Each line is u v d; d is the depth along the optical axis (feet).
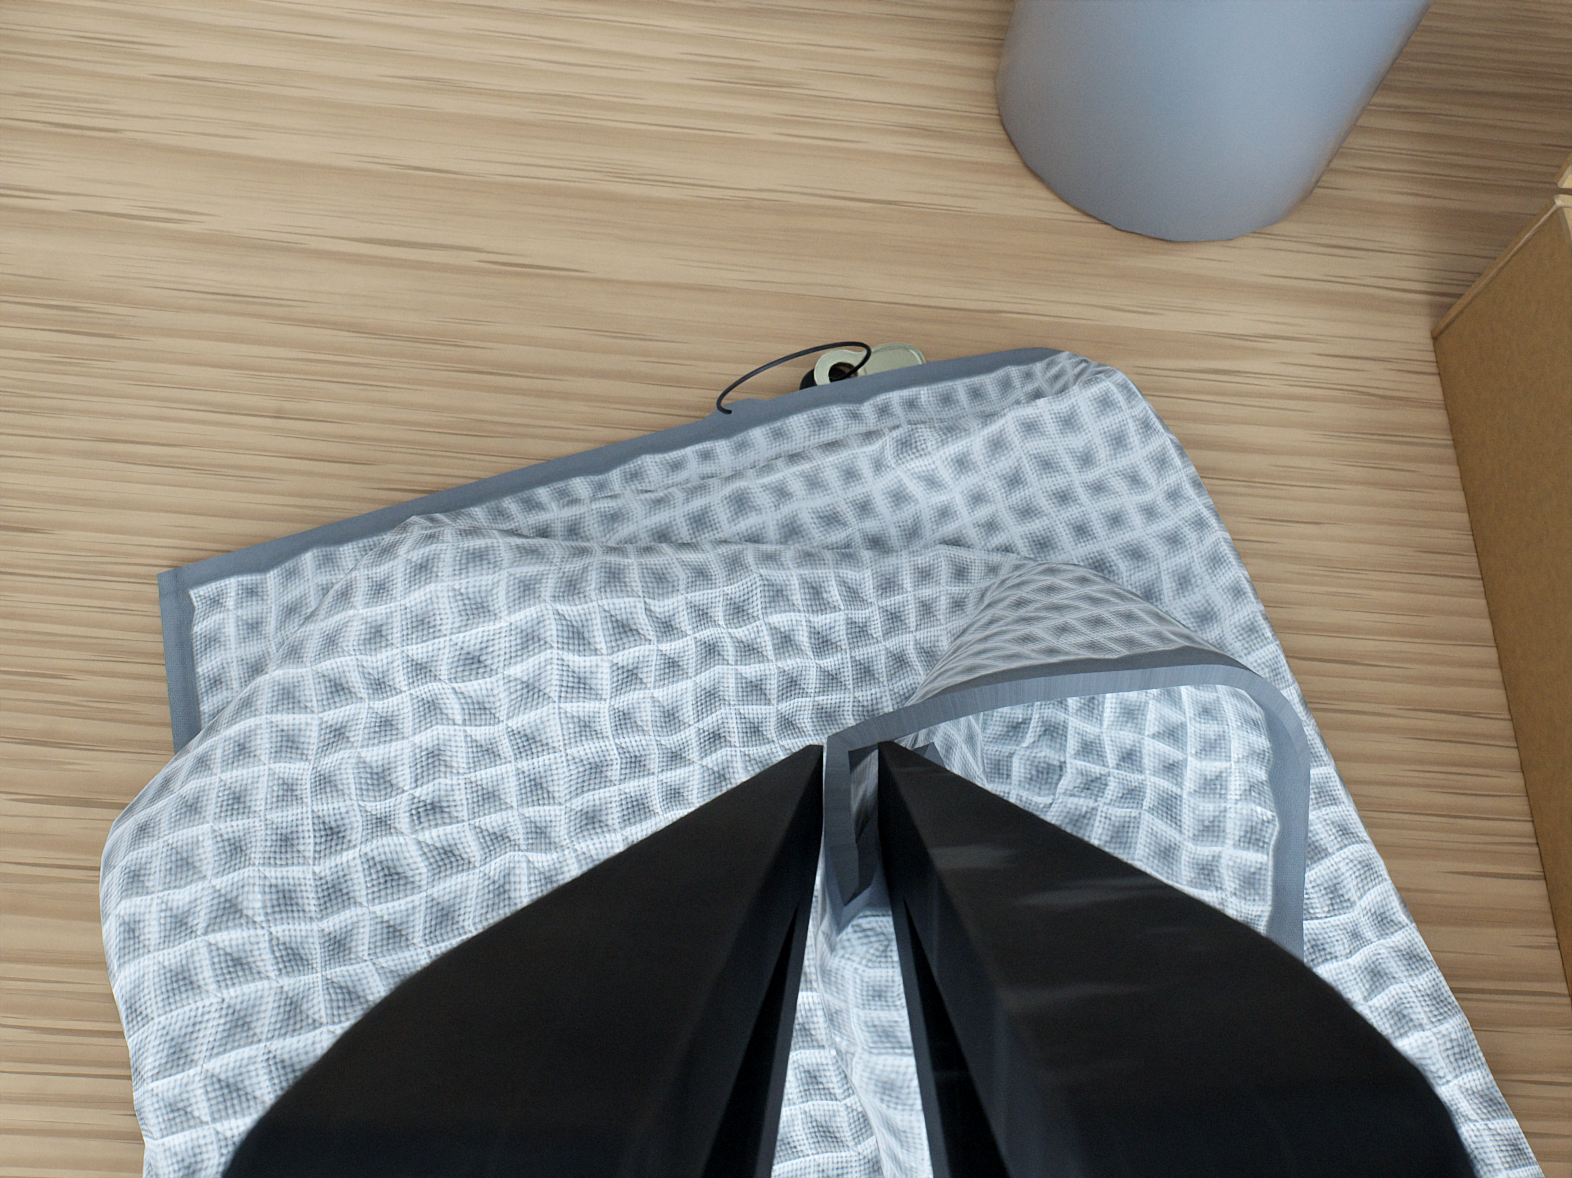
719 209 0.888
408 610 0.615
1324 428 0.846
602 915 0.286
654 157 0.906
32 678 0.674
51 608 0.694
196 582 0.701
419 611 0.614
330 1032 0.532
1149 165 0.847
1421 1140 0.201
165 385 0.772
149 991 0.527
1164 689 0.648
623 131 0.916
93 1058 0.589
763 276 0.862
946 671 0.510
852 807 0.453
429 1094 0.211
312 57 0.921
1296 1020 0.231
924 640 0.685
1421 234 0.947
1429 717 0.747
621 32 0.967
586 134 0.911
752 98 0.946
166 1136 0.507
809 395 0.780
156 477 0.740
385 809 0.579
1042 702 0.680
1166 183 0.858
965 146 0.944
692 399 0.806
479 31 0.952
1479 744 0.742
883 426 0.778
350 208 0.855
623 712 0.620
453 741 0.597
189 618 0.691
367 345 0.801
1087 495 0.720
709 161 0.910
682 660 0.633
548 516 0.716
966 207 0.913
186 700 0.668
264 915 0.544
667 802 0.614
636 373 0.812
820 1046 0.577
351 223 0.849
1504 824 0.718
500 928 0.277
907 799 0.371
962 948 0.284
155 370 0.776
